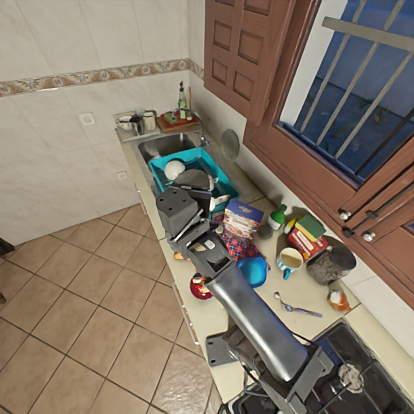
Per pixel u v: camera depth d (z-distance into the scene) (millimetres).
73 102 1199
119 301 1533
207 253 328
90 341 1371
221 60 858
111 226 1946
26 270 1660
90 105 1252
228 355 624
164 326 1439
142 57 1190
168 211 315
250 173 1129
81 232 1895
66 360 1305
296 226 782
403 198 486
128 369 1286
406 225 520
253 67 725
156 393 1220
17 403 1176
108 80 1198
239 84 825
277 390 267
